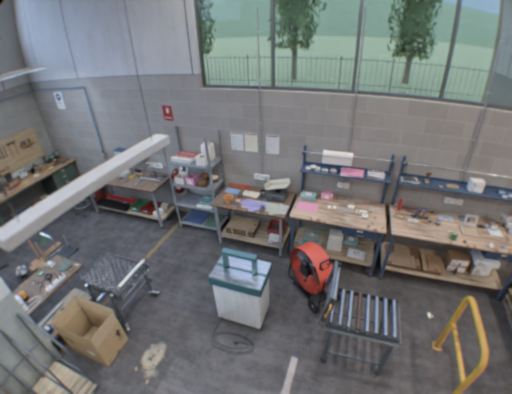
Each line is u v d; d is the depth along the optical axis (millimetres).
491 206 3576
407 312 3498
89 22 4091
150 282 4079
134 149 1788
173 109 4460
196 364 3037
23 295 2821
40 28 4432
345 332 2667
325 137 3892
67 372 2825
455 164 3479
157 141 1897
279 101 3838
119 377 2885
